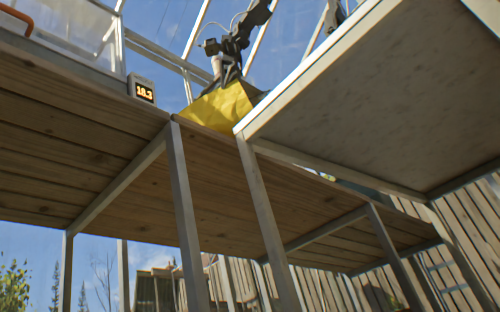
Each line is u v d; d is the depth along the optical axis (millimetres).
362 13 536
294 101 626
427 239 1637
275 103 653
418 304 987
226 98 908
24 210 898
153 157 733
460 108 770
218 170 871
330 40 576
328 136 783
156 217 1031
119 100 632
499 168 984
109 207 942
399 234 1499
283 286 548
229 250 1351
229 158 834
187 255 544
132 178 786
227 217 1103
